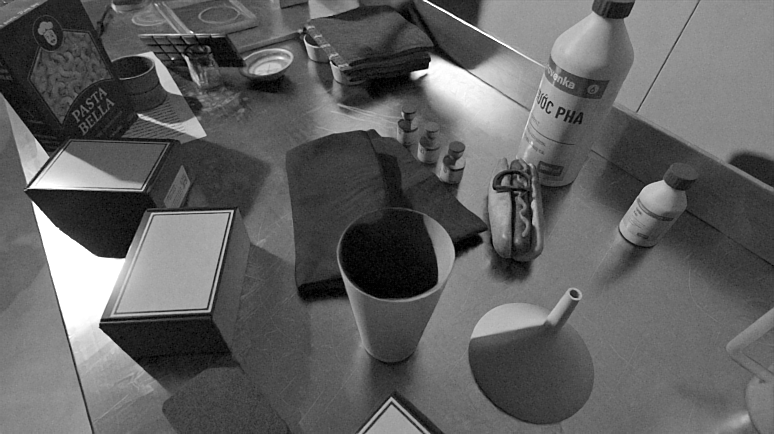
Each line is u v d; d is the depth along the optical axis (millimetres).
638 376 410
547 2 678
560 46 468
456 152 537
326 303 451
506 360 382
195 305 371
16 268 1463
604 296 469
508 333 391
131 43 800
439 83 746
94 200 466
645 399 396
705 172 520
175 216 437
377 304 298
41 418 1153
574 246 514
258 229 514
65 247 486
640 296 470
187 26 821
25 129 622
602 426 379
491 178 546
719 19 509
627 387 403
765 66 493
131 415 371
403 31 754
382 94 717
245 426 339
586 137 517
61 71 505
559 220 541
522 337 377
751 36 492
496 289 470
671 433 377
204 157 596
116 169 479
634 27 590
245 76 701
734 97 531
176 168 514
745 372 417
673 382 408
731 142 555
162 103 676
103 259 477
